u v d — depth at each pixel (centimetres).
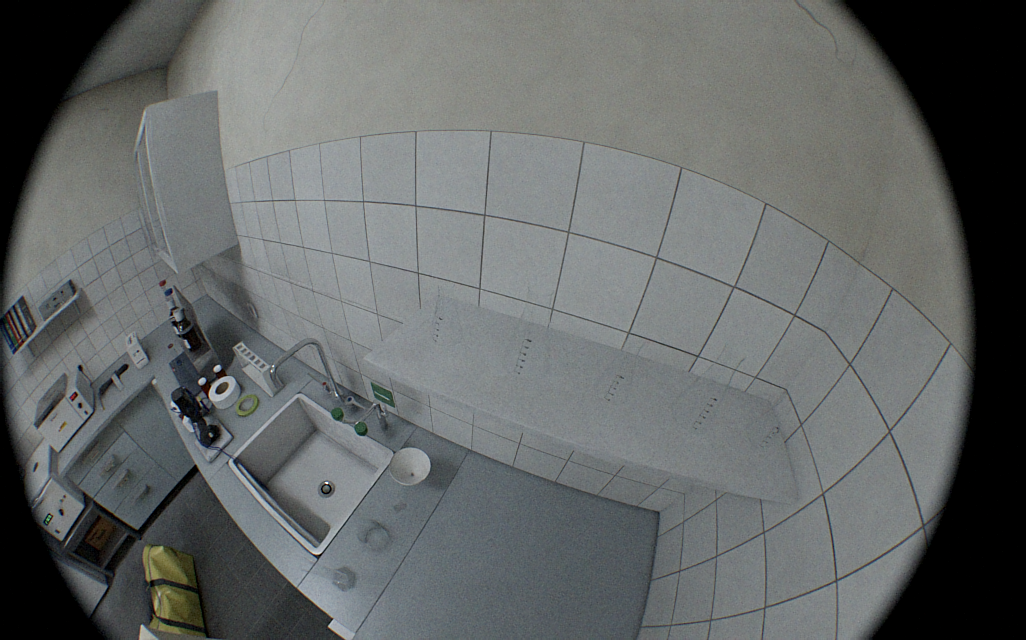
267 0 26.6
